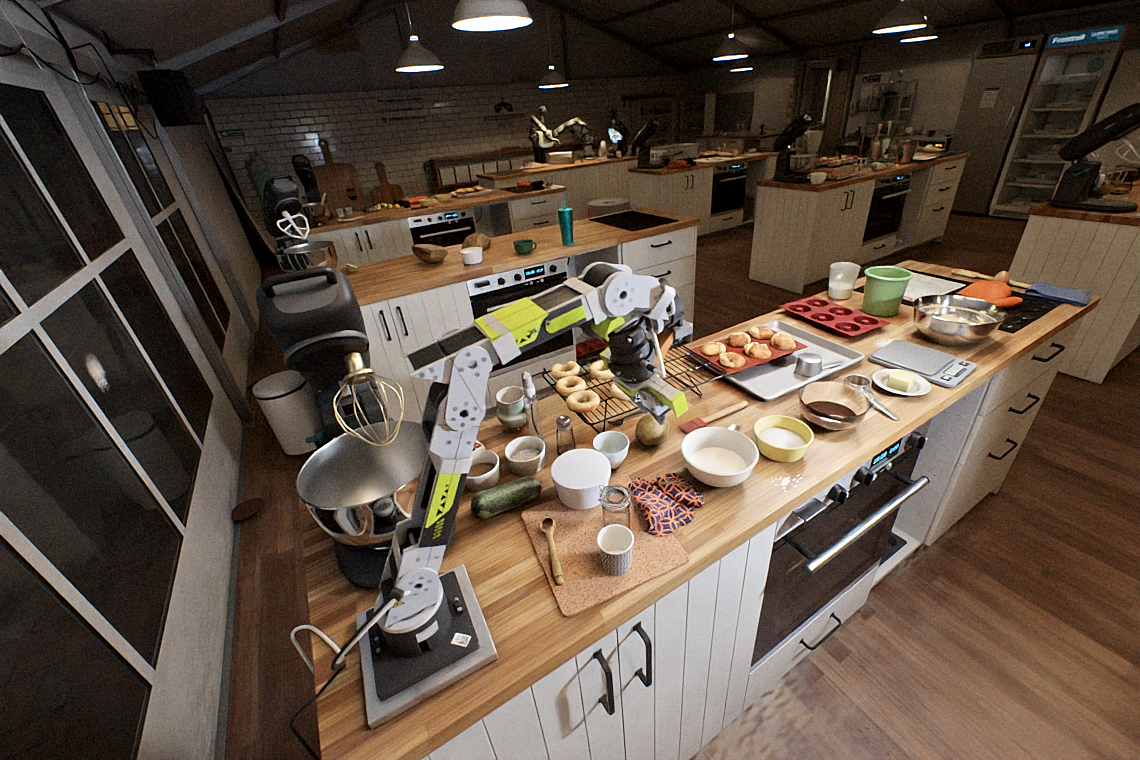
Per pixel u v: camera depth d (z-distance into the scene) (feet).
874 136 23.036
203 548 5.939
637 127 32.461
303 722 4.794
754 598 3.422
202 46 14.117
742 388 4.107
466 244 8.948
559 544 2.786
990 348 4.437
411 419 8.398
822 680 4.785
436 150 26.993
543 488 3.228
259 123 22.490
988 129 18.804
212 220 13.329
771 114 29.413
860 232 14.206
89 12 8.171
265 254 23.560
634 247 9.526
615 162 22.235
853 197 13.133
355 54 23.821
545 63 28.798
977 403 4.742
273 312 2.119
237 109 21.890
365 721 2.046
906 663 4.867
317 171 24.175
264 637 5.635
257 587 6.265
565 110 30.043
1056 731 4.277
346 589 2.637
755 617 3.583
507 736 2.387
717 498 3.032
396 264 8.626
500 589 2.566
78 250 5.509
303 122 23.345
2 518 3.149
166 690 4.221
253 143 22.658
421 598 2.084
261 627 5.752
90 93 7.855
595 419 3.896
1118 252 8.126
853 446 3.373
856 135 25.121
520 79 28.406
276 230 7.525
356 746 1.966
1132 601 5.257
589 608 2.431
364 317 7.296
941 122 22.159
